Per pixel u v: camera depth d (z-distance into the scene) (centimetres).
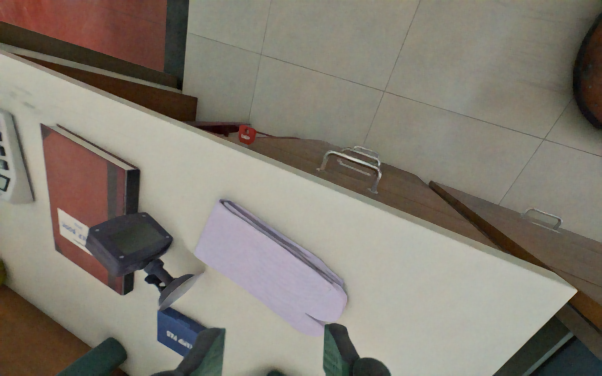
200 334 10.3
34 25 130.3
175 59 106.9
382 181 43.0
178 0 98.4
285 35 88.4
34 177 35.5
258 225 23.7
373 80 83.0
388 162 89.2
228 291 28.4
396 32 76.8
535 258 26.4
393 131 85.5
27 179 35.7
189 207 26.5
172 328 32.2
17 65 29.3
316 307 22.4
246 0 89.4
